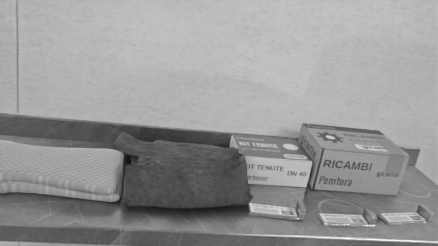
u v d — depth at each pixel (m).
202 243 0.523
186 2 0.652
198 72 0.694
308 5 0.679
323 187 0.660
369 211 0.589
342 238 0.549
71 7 0.633
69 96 0.680
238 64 0.698
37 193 0.543
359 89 0.743
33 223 0.486
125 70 0.677
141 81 0.687
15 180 0.533
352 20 0.697
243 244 0.531
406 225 0.600
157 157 0.599
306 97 0.735
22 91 0.668
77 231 0.494
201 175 0.575
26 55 0.649
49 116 0.687
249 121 0.737
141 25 0.656
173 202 0.545
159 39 0.667
